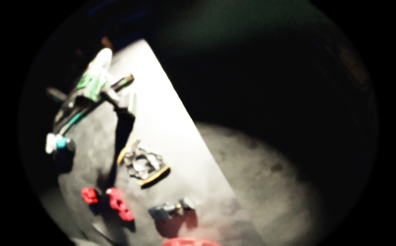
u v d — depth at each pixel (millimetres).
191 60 1632
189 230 269
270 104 1294
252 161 1118
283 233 745
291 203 895
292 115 1224
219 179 320
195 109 1355
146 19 2798
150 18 2780
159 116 400
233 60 1569
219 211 286
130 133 391
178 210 277
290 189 958
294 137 1140
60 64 1371
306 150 1071
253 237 235
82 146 396
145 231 270
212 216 282
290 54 1480
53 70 1159
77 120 447
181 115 393
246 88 1390
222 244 237
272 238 746
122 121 410
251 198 992
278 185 998
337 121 1106
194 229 269
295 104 1264
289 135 1155
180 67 1600
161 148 364
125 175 344
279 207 905
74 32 2049
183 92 1445
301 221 758
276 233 769
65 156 388
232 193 302
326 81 1343
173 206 273
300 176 987
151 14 3050
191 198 307
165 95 426
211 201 300
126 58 549
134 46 590
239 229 255
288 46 1676
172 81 1522
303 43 858
